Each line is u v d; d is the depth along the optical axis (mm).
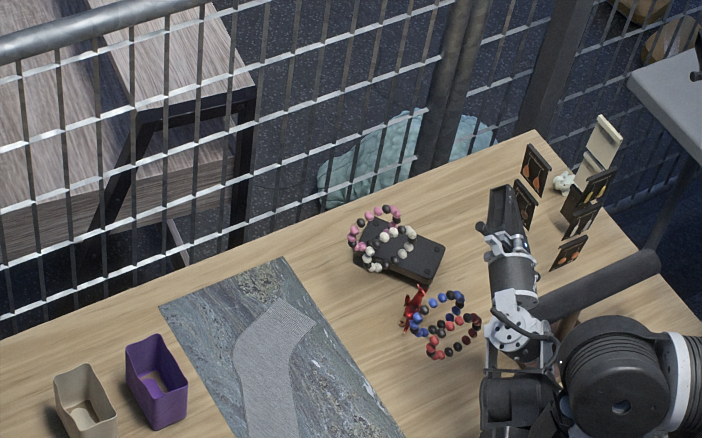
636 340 1314
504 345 1507
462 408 1782
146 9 1596
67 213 1828
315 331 1828
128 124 2066
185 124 1907
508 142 2106
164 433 1698
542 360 1490
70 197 1801
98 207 2003
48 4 2210
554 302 1709
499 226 1587
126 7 1586
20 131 2027
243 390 1750
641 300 1940
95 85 1665
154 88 1912
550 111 2162
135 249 1980
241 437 1709
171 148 2047
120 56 1944
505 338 1503
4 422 1678
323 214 1962
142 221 2084
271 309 1838
